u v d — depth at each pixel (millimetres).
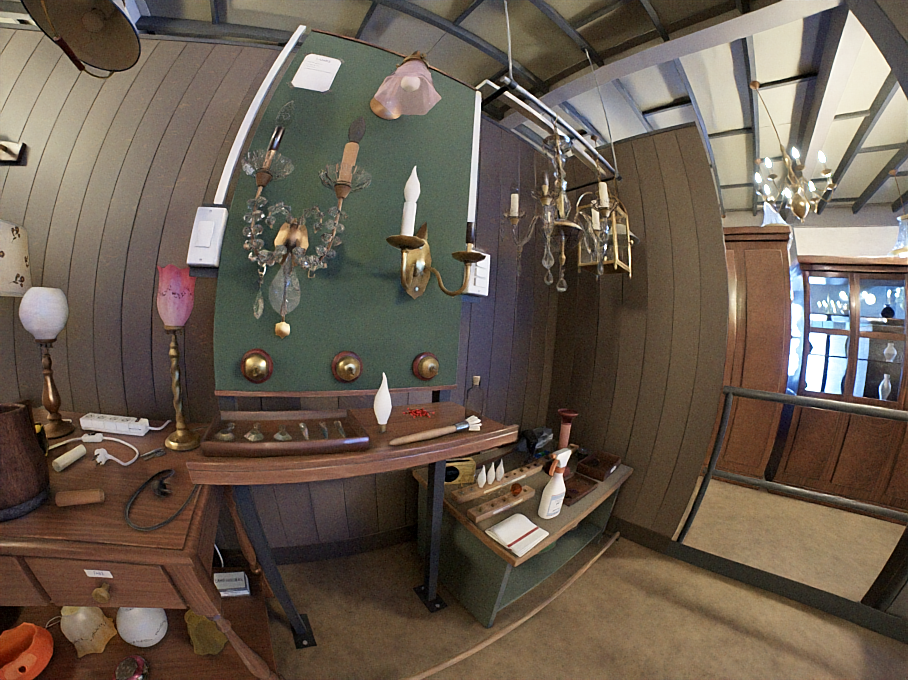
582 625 596
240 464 267
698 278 957
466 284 616
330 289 549
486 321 1362
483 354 1367
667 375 1093
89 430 258
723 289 849
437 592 848
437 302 701
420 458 426
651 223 1149
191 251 350
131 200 421
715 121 1278
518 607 754
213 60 441
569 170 1569
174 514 228
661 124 1707
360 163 549
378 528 1093
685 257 1008
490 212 1332
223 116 569
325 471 337
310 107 450
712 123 1324
